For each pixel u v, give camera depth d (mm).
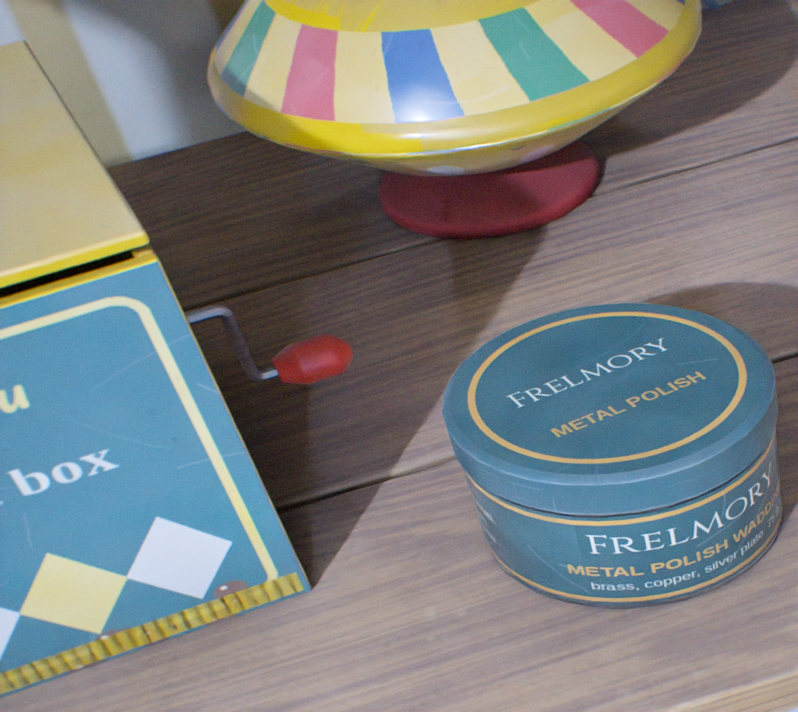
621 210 535
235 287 530
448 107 456
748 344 386
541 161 544
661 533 372
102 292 330
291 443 463
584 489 358
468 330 494
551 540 378
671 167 551
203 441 367
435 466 447
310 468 453
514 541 388
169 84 615
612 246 519
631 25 471
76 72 600
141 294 334
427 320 501
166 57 607
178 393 355
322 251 540
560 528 373
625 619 393
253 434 468
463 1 455
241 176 586
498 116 457
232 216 565
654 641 386
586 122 468
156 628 403
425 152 461
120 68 605
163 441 363
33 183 347
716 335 390
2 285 321
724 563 389
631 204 537
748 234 514
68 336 334
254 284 530
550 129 462
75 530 371
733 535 384
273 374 438
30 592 379
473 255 526
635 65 469
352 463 452
